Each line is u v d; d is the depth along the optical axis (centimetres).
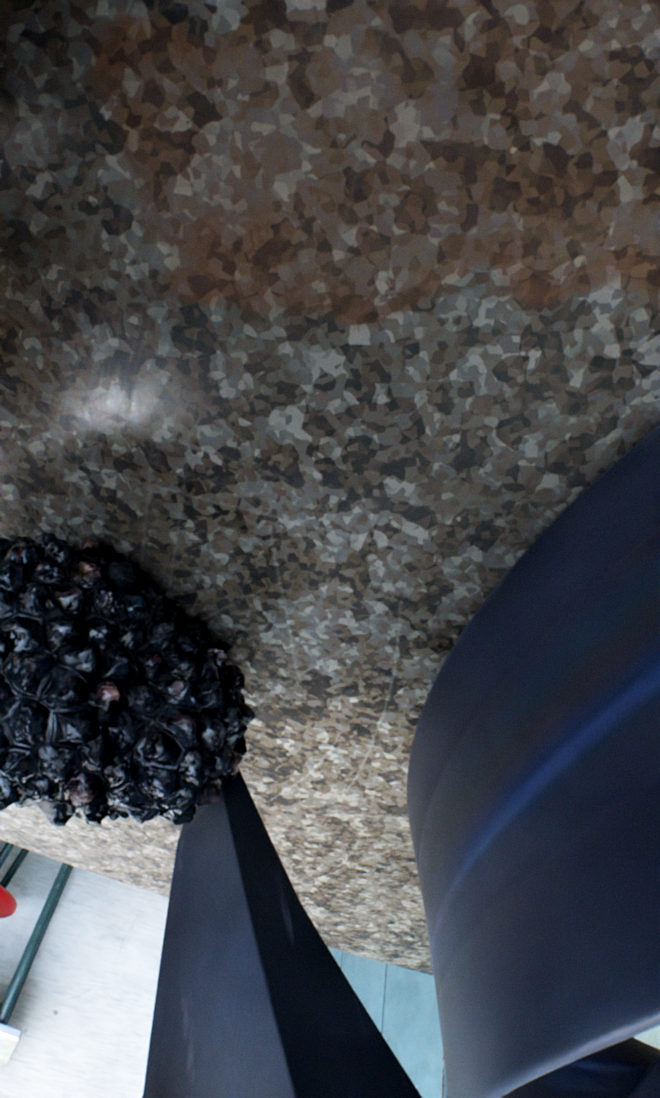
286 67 6.3
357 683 12.7
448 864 9.4
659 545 6.9
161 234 7.6
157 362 8.7
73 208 7.5
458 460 9.2
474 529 9.9
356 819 16.1
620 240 7.1
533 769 7.4
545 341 8.0
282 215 7.3
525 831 7.1
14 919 191.5
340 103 6.5
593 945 5.3
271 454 9.5
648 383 8.1
